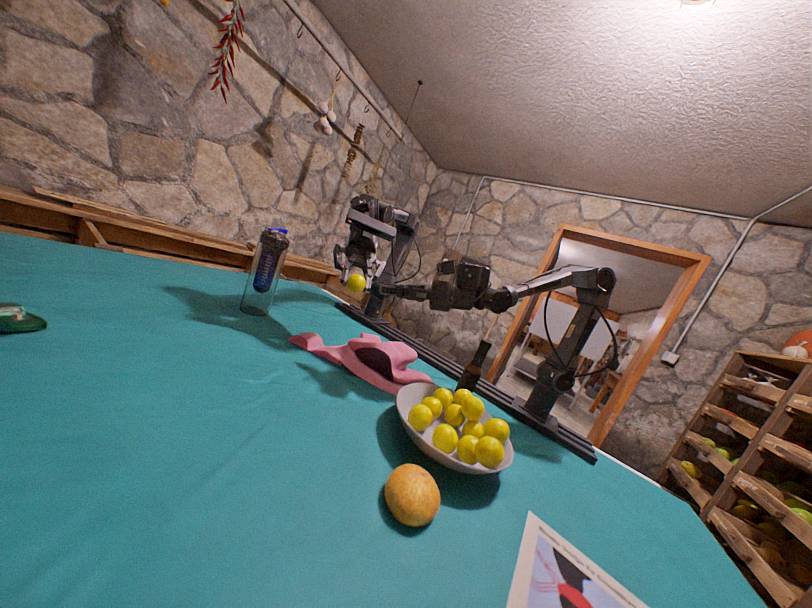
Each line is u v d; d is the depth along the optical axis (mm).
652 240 1964
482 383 804
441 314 2826
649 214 1978
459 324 2711
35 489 201
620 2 919
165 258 1316
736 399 1707
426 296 567
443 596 240
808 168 1231
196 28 1145
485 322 2574
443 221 2868
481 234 2644
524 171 2271
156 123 1164
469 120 1892
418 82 1714
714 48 939
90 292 481
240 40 1270
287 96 1516
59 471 217
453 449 405
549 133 1694
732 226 1757
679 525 511
